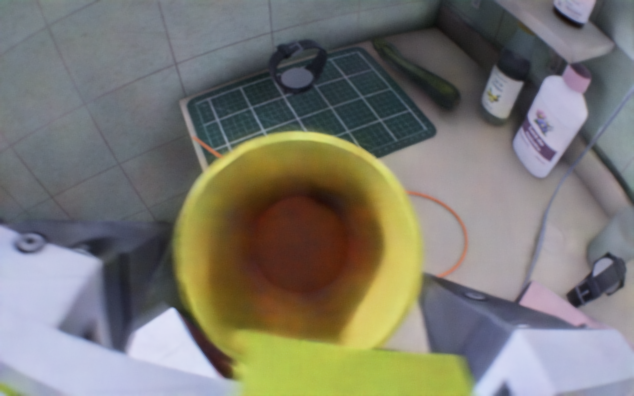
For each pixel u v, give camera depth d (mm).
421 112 540
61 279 54
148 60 481
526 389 65
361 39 640
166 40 471
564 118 395
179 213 796
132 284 87
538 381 63
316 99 549
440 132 525
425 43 637
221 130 517
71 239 73
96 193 625
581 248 432
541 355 67
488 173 491
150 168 652
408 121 530
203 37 498
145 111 550
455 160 500
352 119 529
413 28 667
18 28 319
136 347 344
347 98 551
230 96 552
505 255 429
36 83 397
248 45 548
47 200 566
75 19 366
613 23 334
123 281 81
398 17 629
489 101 508
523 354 70
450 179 484
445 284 122
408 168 492
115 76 471
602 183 449
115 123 535
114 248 78
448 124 534
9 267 50
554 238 441
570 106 380
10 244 55
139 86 508
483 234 444
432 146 512
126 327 87
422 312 126
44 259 56
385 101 550
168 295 1069
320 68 544
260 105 542
